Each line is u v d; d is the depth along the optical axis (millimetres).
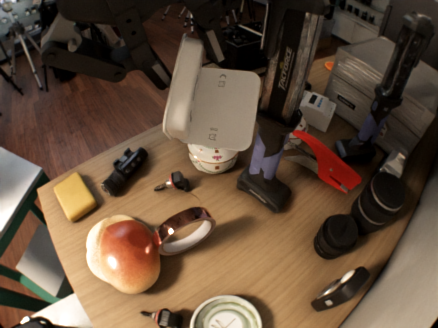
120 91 1978
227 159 446
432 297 154
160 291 333
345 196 457
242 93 224
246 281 351
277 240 397
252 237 399
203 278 351
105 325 284
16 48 2260
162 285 339
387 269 337
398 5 676
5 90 2063
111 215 408
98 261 337
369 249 382
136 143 519
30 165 546
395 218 423
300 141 515
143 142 521
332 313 311
